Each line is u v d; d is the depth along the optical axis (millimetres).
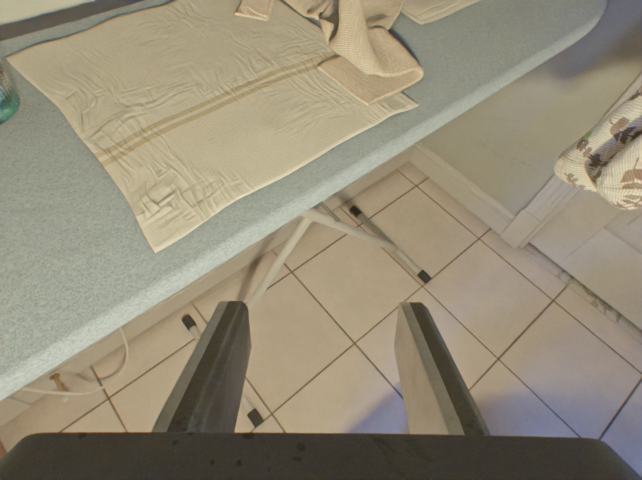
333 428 1063
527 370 1187
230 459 59
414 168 1595
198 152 375
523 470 57
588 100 1007
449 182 1504
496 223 1432
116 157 363
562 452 60
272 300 1246
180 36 470
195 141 382
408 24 521
